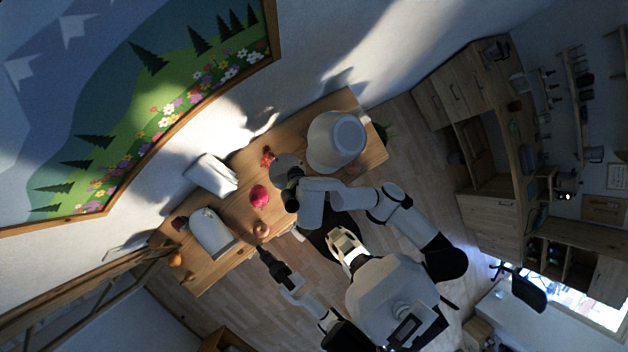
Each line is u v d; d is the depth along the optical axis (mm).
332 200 480
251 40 223
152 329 1363
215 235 682
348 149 487
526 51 662
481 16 412
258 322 1974
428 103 1377
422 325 352
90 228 308
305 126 739
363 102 1160
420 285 458
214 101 337
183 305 1725
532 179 1087
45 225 156
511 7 354
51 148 105
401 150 1695
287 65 372
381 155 846
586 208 877
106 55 89
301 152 773
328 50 389
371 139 812
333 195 471
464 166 1891
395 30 401
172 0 89
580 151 646
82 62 74
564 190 902
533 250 1508
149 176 387
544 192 1145
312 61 409
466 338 2798
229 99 368
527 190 1105
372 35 392
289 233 1739
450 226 2104
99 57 85
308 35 295
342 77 609
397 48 536
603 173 647
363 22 318
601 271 726
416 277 453
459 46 727
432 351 2916
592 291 837
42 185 121
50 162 115
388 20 338
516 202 1152
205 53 193
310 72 463
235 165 731
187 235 772
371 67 631
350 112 613
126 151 241
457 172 1896
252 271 1777
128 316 1193
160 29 111
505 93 812
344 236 1166
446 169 1856
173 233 751
